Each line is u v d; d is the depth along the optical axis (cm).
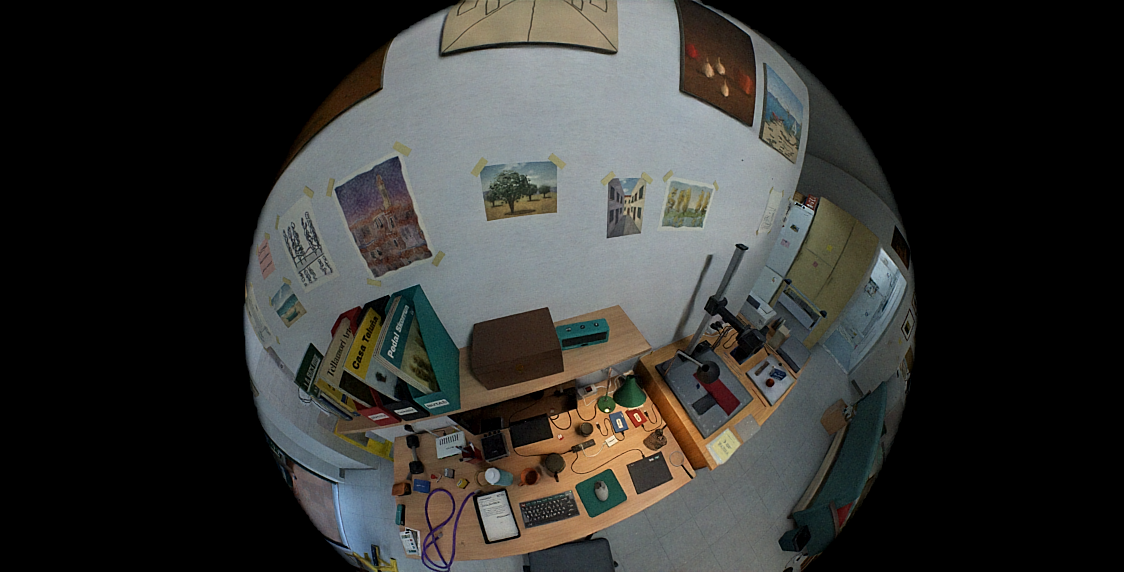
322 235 24.8
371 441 118.0
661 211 60.2
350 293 37.4
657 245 69.6
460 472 80.1
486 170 36.6
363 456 105.7
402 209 33.5
